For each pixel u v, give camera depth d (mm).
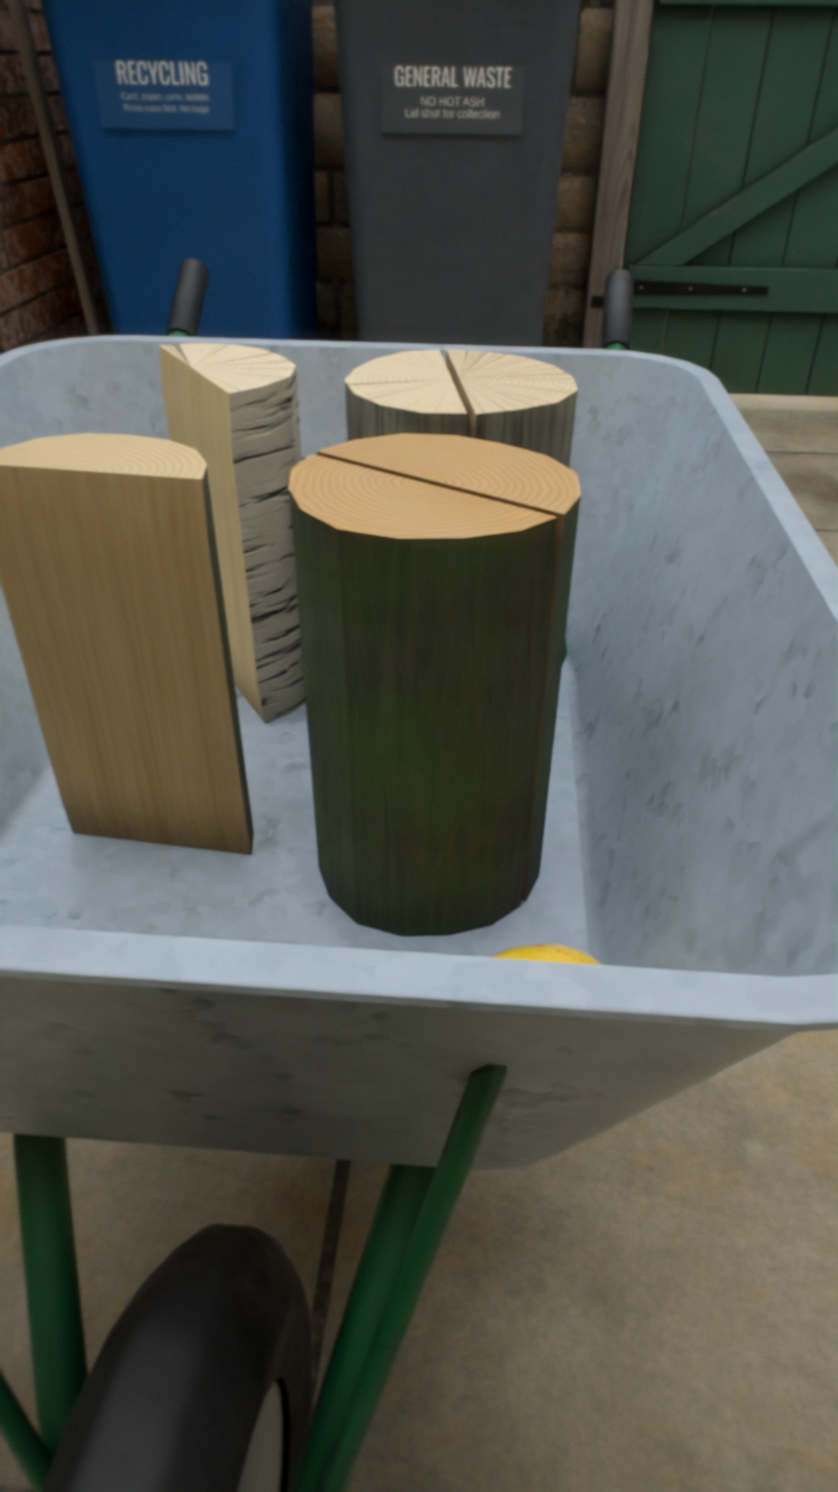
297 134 1948
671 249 2291
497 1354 680
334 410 804
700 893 450
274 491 645
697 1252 740
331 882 572
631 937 513
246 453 616
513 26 1672
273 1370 462
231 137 1809
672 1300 711
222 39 1717
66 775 596
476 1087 317
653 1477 622
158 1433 361
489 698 468
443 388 602
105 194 1886
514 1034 287
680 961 449
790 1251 741
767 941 380
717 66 2094
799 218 2251
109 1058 340
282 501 656
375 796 502
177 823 606
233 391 592
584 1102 338
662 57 2092
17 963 247
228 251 1933
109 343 799
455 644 444
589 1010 238
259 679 711
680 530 648
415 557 417
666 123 2162
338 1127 394
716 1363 677
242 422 604
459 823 509
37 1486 433
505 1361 676
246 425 607
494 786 502
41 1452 430
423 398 583
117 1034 317
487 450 506
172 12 1698
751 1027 237
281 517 660
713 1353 682
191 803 592
